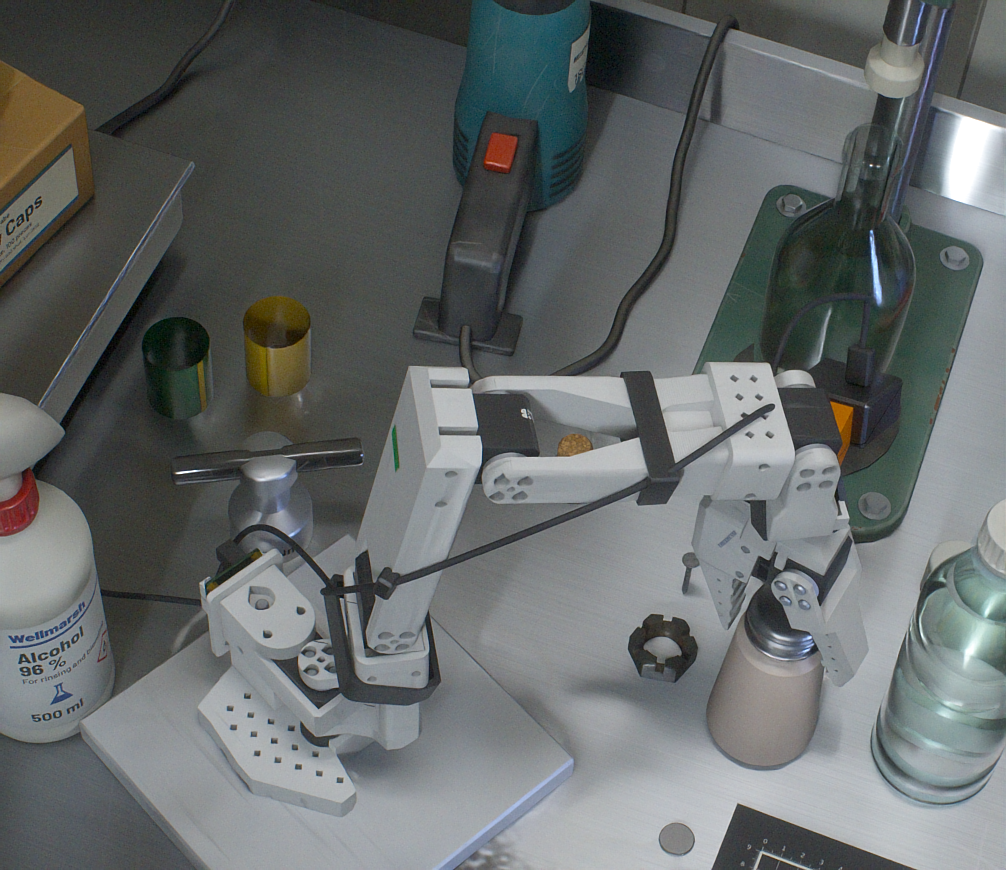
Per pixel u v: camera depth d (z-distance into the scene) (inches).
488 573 46.87
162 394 47.45
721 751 45.13
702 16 60.83
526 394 37.19
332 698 41.10
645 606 46.95
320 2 56.30
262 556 41.84
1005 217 55.23
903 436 50.03
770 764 44.78
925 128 53.76
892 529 48.78
